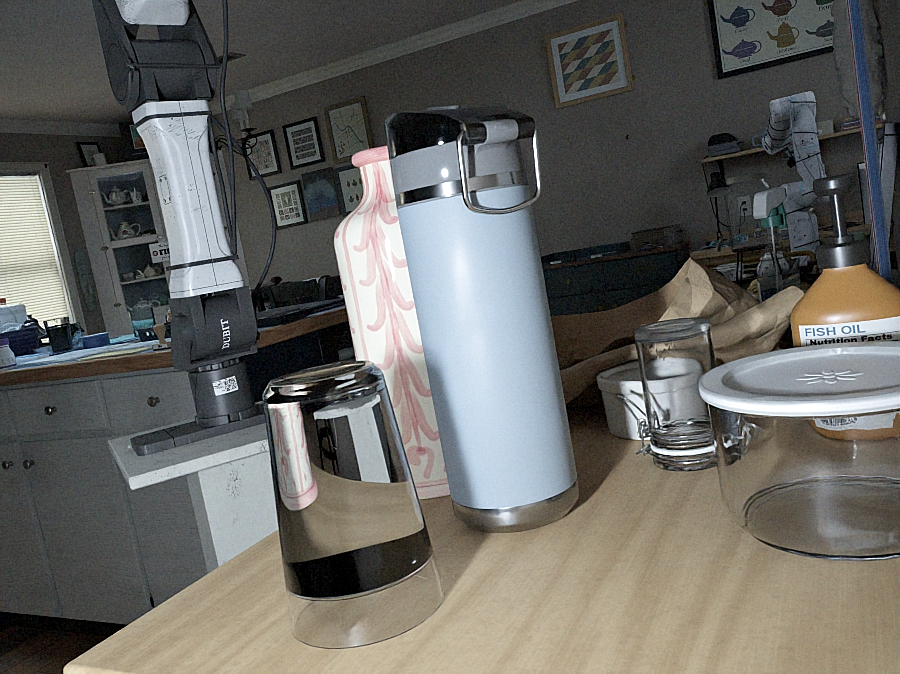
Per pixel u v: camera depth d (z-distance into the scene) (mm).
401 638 366
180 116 786
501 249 439
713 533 417
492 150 435
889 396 334
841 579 347
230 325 817
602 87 4895
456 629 365
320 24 4714
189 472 734
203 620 424
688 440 513
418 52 5417
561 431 466
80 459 2318
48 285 5818
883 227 862
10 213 5619
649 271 4598
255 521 833
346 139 5786
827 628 312
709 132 4677
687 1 4600
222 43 4739
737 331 616
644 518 454
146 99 764
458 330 445
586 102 4968
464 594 399
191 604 448
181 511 2165
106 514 2311
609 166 4977
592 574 395
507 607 377
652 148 4840
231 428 834
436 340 456
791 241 3654
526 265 449
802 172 3550
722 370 435
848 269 515
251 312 831
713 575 372
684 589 364
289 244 6208
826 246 518
